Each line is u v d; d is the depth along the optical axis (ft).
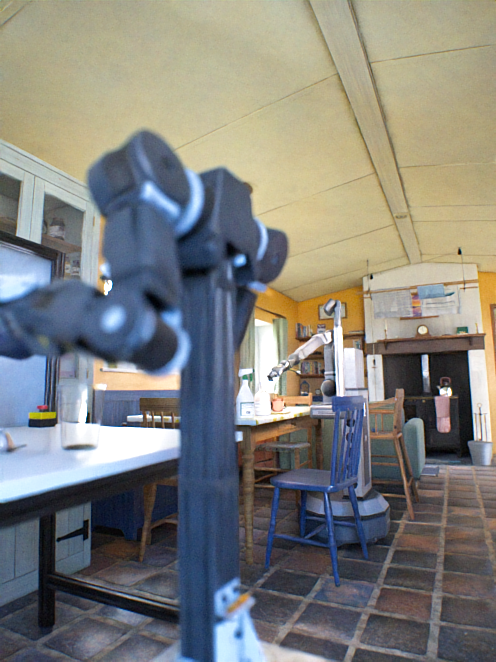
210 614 1.794
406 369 20.165
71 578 5.016
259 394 8.220
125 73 6.713
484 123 8.327
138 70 6.699
